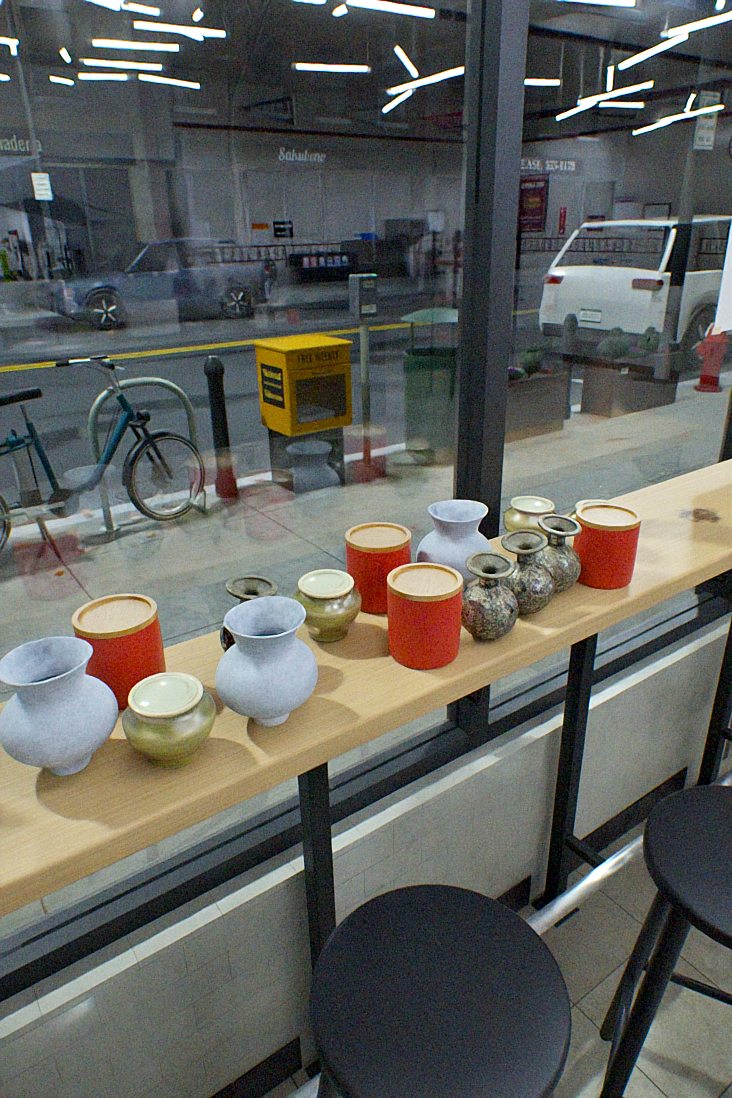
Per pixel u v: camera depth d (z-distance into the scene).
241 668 0.813
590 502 1.286
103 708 0.769
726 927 0.988
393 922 1.006
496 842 1.753
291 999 1.480
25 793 0.766
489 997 0.908
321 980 0.929
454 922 1.005
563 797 1.759
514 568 0.985
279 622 0.862
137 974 1.215
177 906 1.299
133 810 0.741
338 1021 0.882
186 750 0.768
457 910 1.022
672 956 1.094
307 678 0.826
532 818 1.817
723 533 1.369
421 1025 0.878
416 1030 0.872
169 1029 1.301
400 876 1.566
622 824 2.121
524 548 1.081
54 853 0.692
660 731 2.086
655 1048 1.594
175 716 0.759
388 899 1.039
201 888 1.319
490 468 1.412
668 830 1.149
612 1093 1.210
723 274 1.714
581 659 1.596
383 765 1.562
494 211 1.218
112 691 0.880
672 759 2.196
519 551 1.037
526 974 0.933
